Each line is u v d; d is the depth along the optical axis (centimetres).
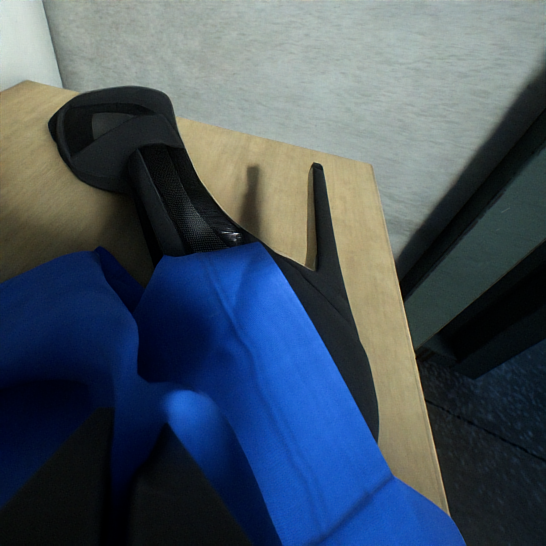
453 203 28.7
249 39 30.3
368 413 8.4
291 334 8.3
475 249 27.9
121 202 20.9
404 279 35.7
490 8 20.9
